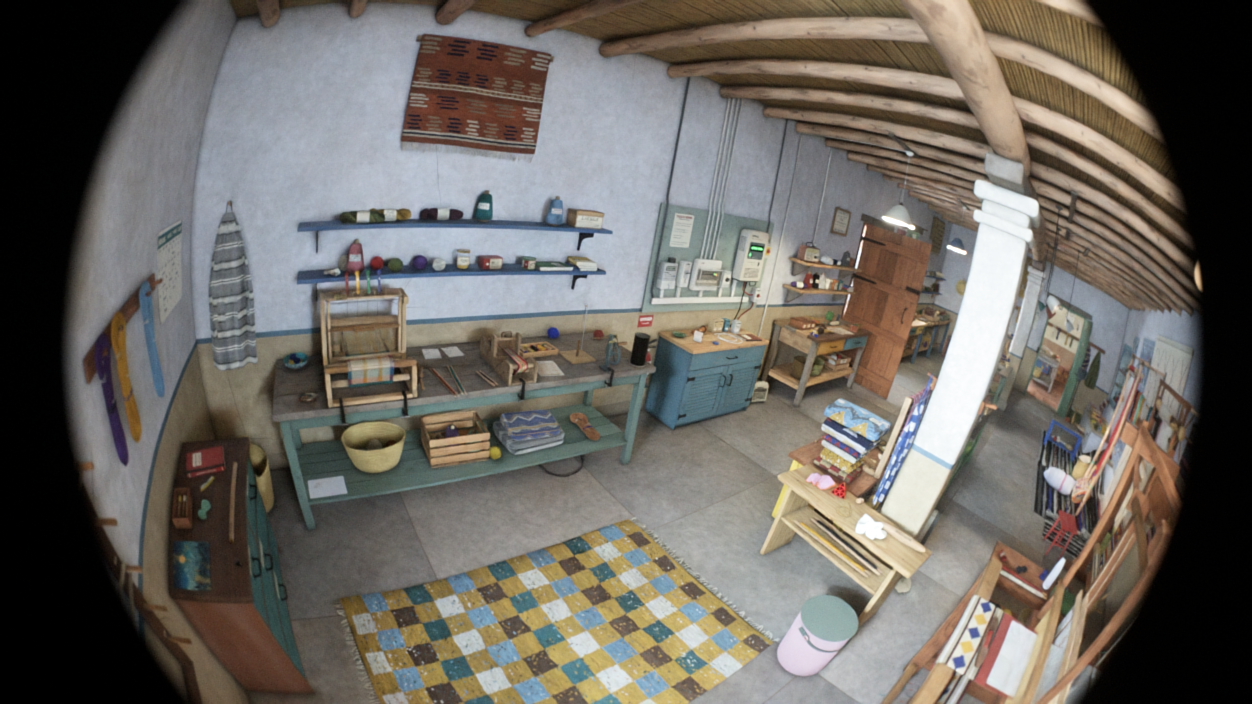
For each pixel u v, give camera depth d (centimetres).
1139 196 95.9
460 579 209.2
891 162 442.7
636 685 169.0
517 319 319.3
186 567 78.1
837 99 264.8
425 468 258.9
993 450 449.1
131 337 79.0
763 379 523.3
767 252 441.0
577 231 296.0
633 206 341.0
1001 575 176.0
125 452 56.9
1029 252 661.3
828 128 386.8
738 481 342.4
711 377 403.3
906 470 228.2
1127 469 82.1
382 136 217.7
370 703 122.9
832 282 532.2
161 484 92.7
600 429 343.5
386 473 244.5
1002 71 118.7
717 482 337.6
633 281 368.1
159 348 113.4
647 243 362.0
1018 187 148.8
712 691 169.4
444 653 163.6
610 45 262.0
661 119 324.6
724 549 268.5
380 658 148.0
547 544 250.0
